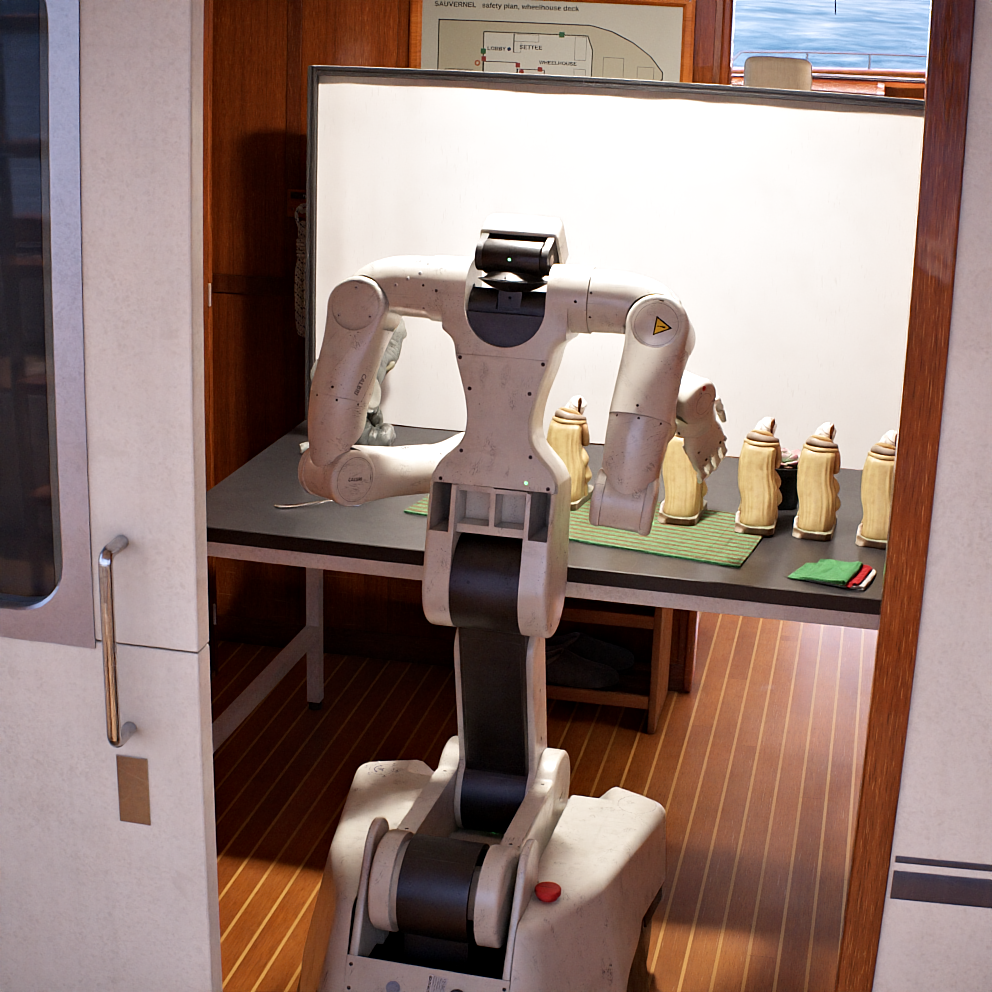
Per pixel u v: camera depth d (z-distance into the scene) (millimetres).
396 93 3855
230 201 4322
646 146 3767
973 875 1885
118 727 1935
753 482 3380
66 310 1855
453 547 2781
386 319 2772
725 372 3863
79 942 2093
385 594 4540
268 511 3444
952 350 1730
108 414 1882
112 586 1887
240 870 3523
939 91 1655
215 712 4240
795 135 3687
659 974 3209
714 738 4194
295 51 4177
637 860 2917
